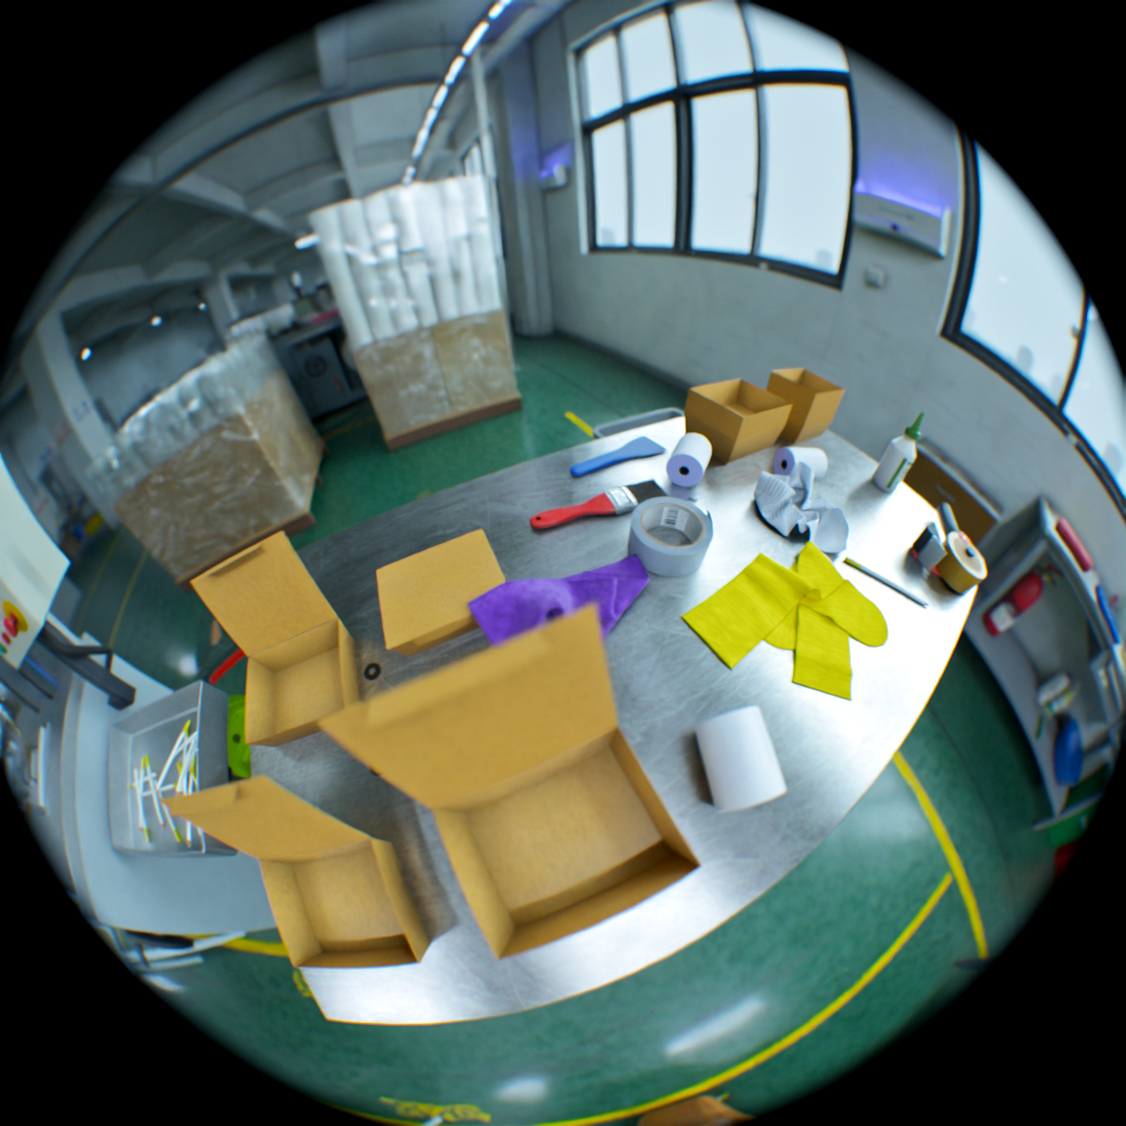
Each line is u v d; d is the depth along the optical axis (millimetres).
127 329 3268
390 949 157
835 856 589
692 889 196
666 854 220
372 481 1962
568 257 2945
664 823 218
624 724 302
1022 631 634
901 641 312
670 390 2562
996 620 689
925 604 333
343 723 148
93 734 203
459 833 224
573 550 452
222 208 1775
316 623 339
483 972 152
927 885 358
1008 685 561
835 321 1169
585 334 3451
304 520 1670
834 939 390
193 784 295
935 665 278
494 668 155
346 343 2563
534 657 156
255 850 161
